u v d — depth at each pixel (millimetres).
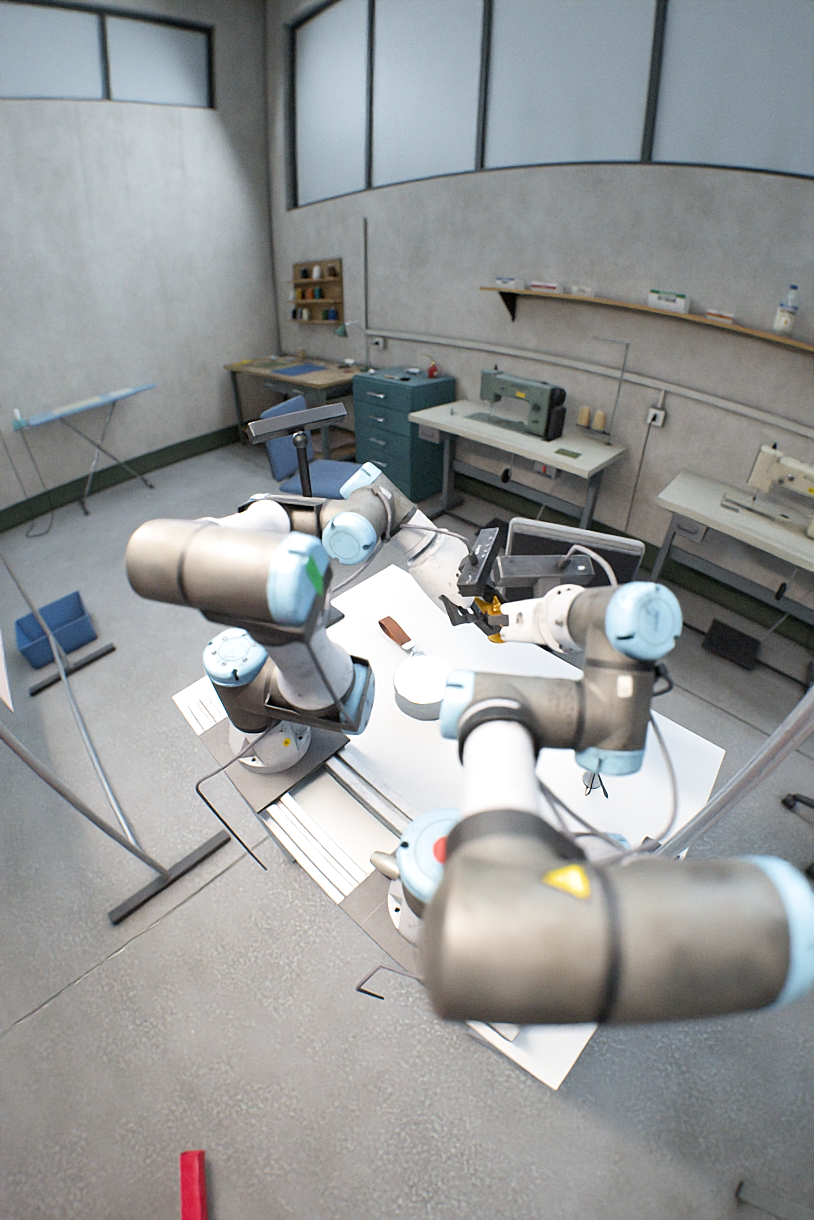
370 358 3493
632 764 328
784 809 1402
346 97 2414
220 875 1206
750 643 2081
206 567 313
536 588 524
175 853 1236
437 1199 545
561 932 136
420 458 3118
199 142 2593
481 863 170
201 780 563
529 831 193
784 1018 818
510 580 510
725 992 118
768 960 120
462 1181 580
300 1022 883
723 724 1761
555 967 127
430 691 734
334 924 1125
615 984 123
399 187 2505
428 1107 728
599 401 2430
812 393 1643
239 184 3050
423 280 2792
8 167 1728
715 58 1170
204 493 3402
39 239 2155
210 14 1960
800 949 120
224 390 4023
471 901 147
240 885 1187
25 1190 383
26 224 2030
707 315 1691
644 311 2006
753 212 1424
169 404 3649
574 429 2626
